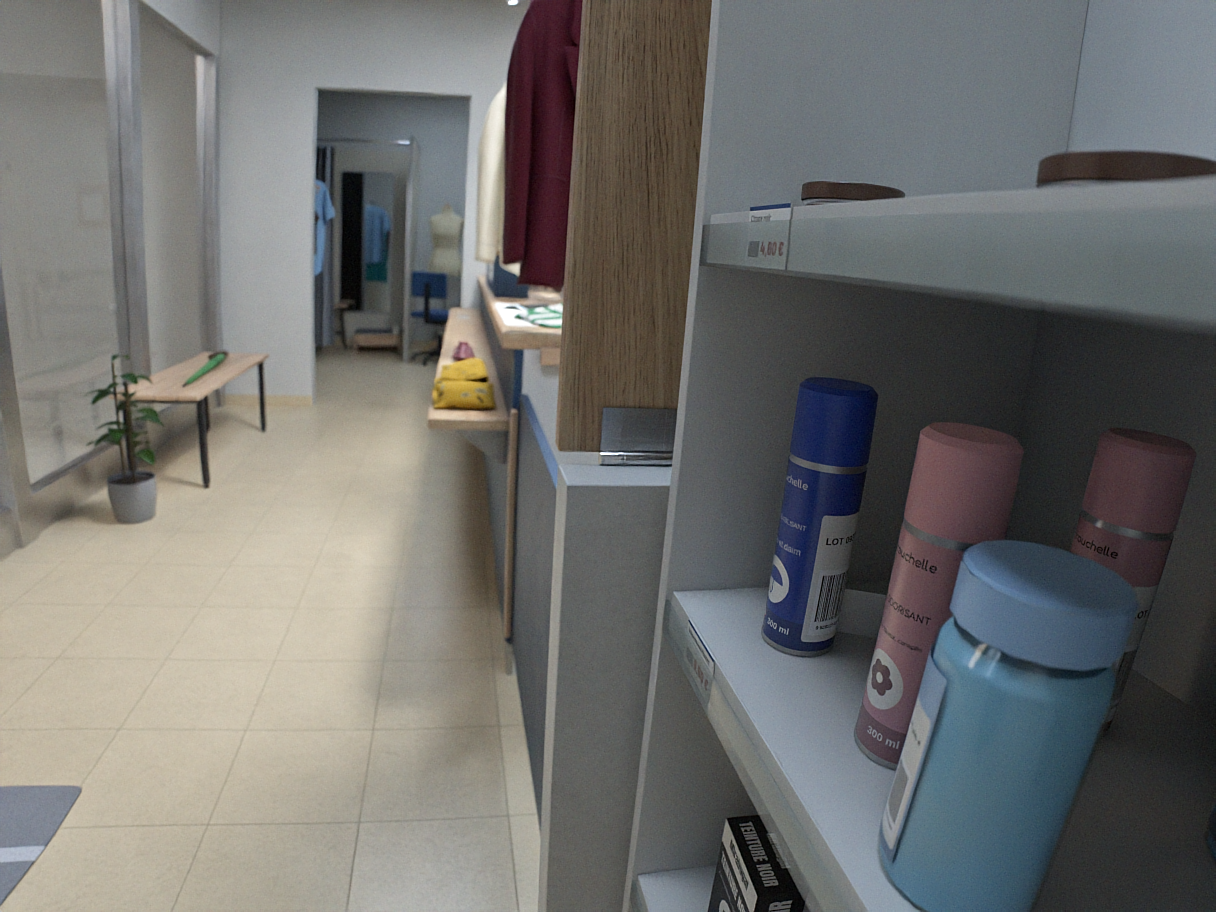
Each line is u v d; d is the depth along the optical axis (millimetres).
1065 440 572
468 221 4533
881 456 601
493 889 1177
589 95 589
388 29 4108
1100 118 524
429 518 2890
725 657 497
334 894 1126
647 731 637
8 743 1366
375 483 3250
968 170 547
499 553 2097
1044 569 269
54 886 1066
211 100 3923
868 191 424
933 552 351
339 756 1477
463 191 7252
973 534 340
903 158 534
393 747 1529
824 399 458
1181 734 414
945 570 348
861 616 532
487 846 1275
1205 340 444
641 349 659
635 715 695
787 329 553
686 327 551
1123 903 290
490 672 1862
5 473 2172
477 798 1400
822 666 490
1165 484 363
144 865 1127
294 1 3948
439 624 2082
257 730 1524
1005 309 589
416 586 2305
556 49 1514
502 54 4286
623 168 612
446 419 1693
